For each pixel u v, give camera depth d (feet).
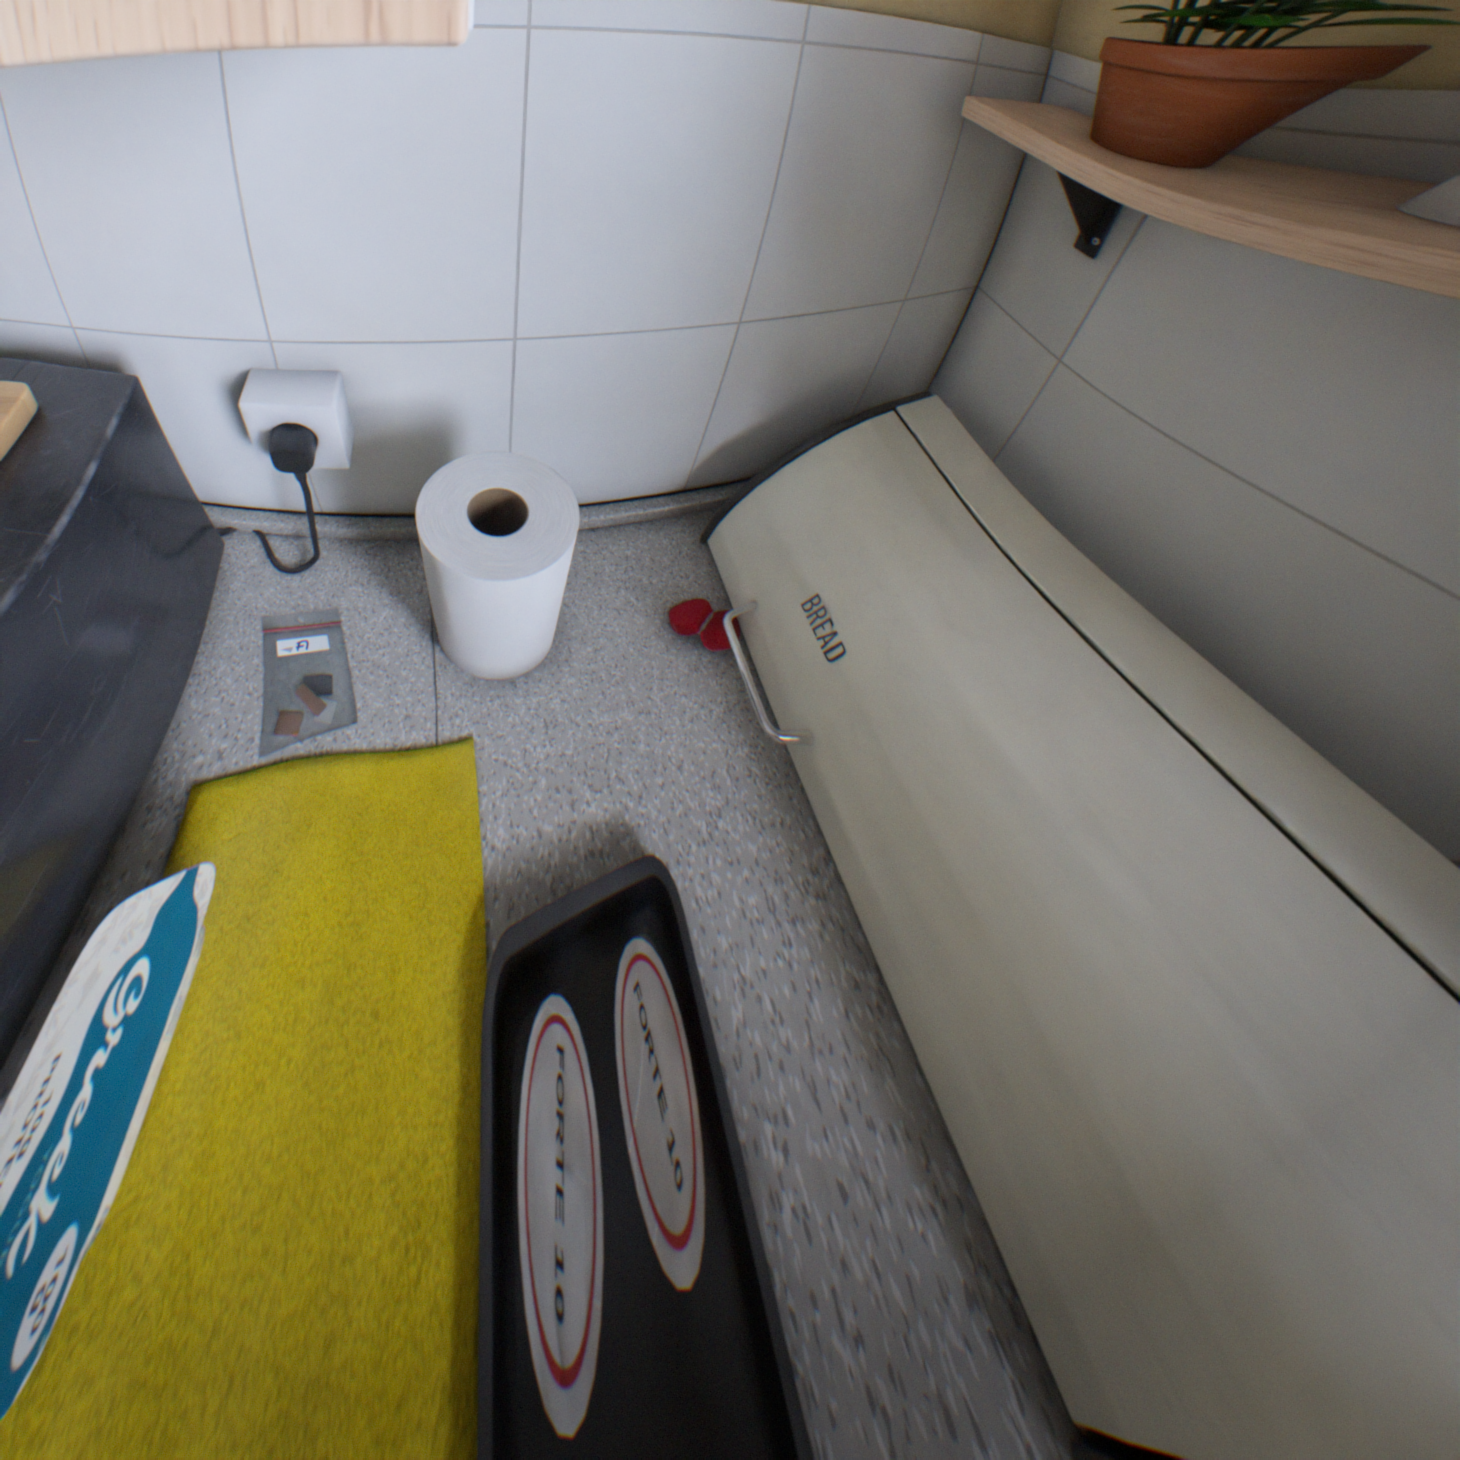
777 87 1.337
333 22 0.240
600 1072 0.843
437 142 1.287
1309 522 0.976
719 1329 0.775
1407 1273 0.674
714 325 1.620
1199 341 1.053
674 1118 0.794
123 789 0.967
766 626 1.327
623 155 1.358
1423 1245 0.678
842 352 1.770
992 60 1.391
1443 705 0.934
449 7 0.244
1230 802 0.825
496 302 1.483
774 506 1.570
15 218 1.205
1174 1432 0.716
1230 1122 0.714
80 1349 0.776
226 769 1.063
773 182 1.446
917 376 1.930
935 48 1.350
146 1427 0.754
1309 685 1.017
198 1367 0.764
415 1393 0.749
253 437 1.415
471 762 1.096
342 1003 0.871
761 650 1.304
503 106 1.273
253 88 1.180
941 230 1.620
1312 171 0.904
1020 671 0.915
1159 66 0.857
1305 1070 0.717
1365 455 0.926
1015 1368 0.804
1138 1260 0.727
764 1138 0.839
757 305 1.613
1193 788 0.827
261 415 1.383
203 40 0.234
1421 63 0.888
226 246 1.323
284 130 1.228
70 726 0.837
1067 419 1.310
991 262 1.711
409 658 1.366
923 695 0.942
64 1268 0.727
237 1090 0.841
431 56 1.207
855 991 0.918
